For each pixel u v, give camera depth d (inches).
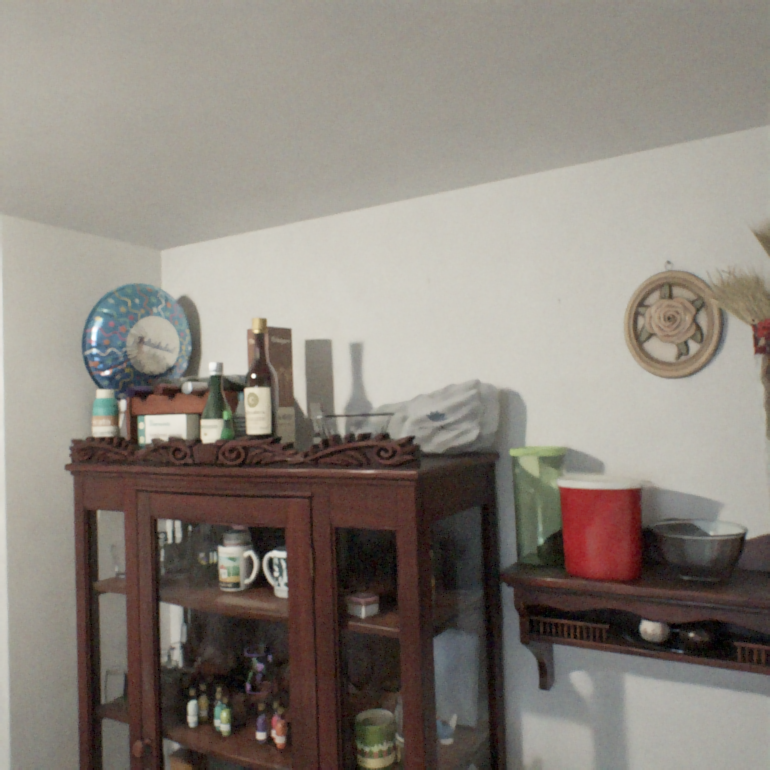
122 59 37.80
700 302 52.14
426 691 47.07
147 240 77.28
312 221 71.05
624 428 55.26
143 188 59.47
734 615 44.99
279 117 46.02
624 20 35.68
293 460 51.62
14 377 65.81
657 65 40.65
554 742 57.86
